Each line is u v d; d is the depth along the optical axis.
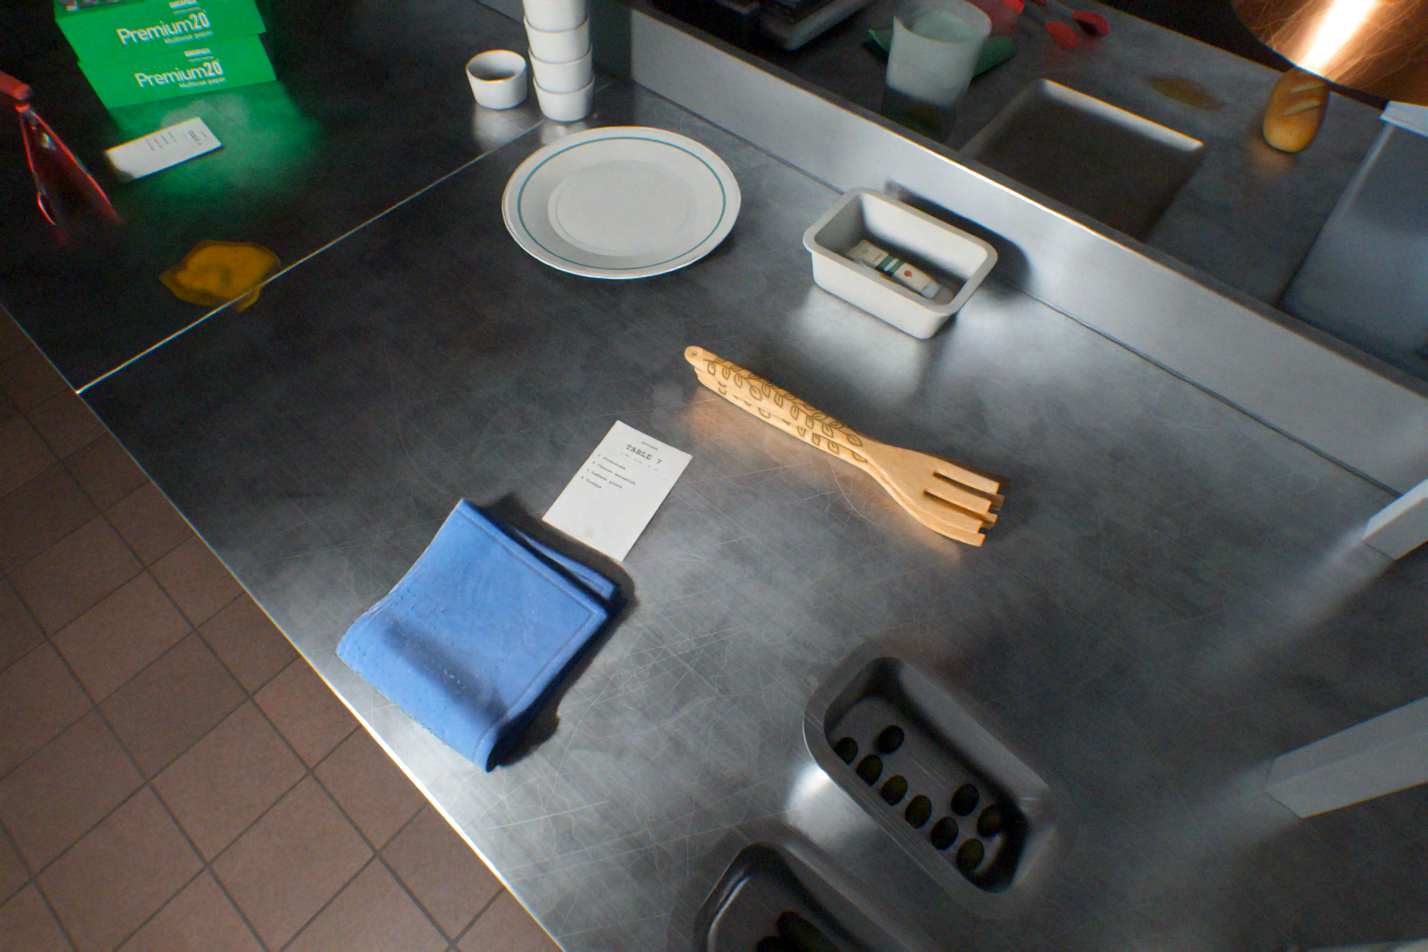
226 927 1.247
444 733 0.547
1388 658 0.619
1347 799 0.506
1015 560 0.659
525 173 0.907
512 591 0.615
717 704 0.583
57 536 1.633
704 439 0.720
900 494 0.685
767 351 0.784
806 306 0.822
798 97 0.890
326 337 0.777
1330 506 0.700
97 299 0.798
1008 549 0.665
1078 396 0.765
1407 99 0.336
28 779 1.361
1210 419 0.754
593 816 0.536
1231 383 0.754
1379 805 0.555
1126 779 0.560
